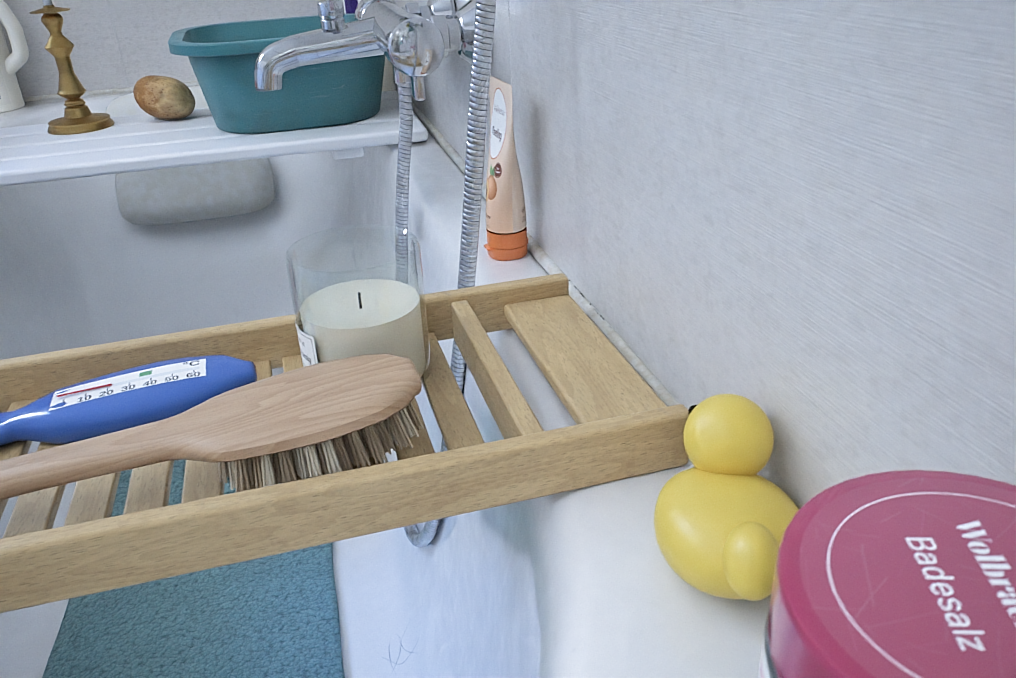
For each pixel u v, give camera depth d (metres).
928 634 0.167
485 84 0.577
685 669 0.319
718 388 0.428
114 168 0.989
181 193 1.442
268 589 0.929
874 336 0.299
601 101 0.522
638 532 0.391
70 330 1.318
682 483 0.357
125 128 1.144
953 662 0.161
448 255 0.758
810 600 0.177
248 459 0.413
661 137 0.446
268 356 0.542
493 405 0.476
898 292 0.283
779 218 0.347
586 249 0.597
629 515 0.402
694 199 0.420
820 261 0.324
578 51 0.547
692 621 0.340
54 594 0.360
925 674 0.158
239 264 1.504
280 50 0.801
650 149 0.462
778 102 0.334
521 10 0.657
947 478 0.212
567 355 0.504
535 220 0.717
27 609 0.920
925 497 0.205
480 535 0.629
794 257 0.341
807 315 0.339
